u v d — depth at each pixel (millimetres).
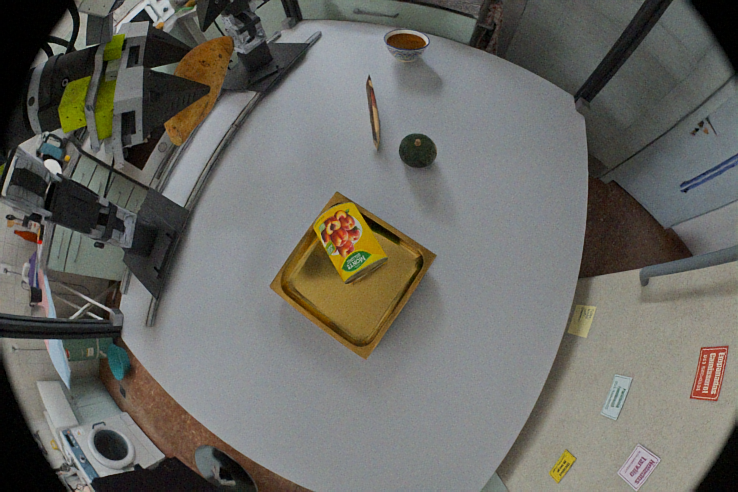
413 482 330
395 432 357
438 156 454
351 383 378
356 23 569
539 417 398
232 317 404
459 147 458
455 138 462
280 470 337
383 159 456
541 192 436
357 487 330
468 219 428
